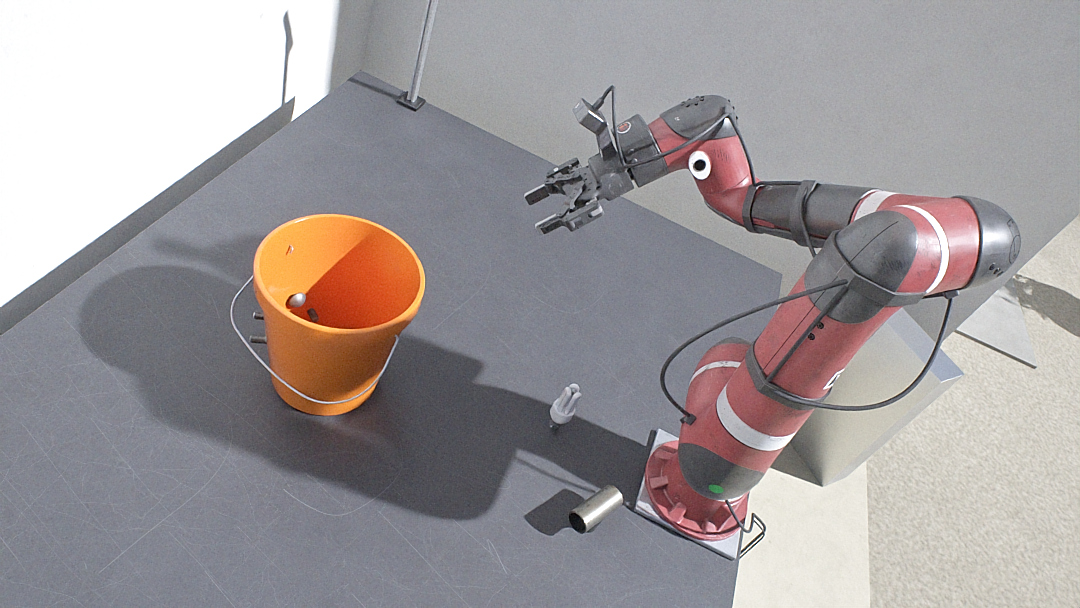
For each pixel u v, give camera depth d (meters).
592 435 1.453
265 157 1.709
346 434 1.289
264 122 2.065
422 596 1.141
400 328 1.155
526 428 1.416
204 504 1.135
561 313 1.659
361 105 1.961
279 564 1.109
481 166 1.941
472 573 1.190
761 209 1.102
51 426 1.144
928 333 2.538
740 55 2.154
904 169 2.215
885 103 2.115
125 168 1.575
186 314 1.356
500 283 1.664
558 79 2.372
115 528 1.073
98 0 1.298
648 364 1.634
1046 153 2.069
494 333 1.556
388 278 1.304
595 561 1.271
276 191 1.644
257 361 1.334
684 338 1.728
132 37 1.419
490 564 1.209
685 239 2.000
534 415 1.442
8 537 1.024
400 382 1.398
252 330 1.376
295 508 1.174
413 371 1.425
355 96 1.981
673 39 2.184
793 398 0.879
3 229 1.326
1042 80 1.961
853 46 2.048
